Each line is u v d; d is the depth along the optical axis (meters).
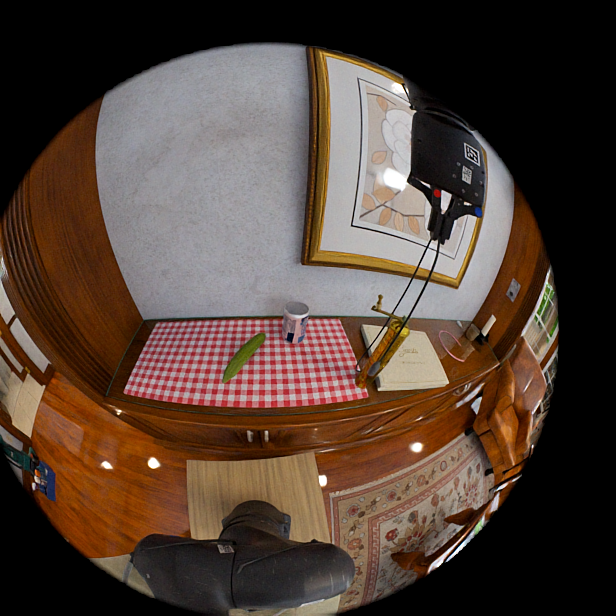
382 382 0.405
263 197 0.353
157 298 0.553
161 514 0.534
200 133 0.208
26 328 0.133
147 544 0.053
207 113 0.164
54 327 0.205
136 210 0.326
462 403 0.934
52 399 0.843
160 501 0.602
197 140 0.222
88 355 0.328
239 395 0.410
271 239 0.436
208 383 0.431
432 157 0.057
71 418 0.807
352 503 0.629
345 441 0.799
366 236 0.394
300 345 0.523
